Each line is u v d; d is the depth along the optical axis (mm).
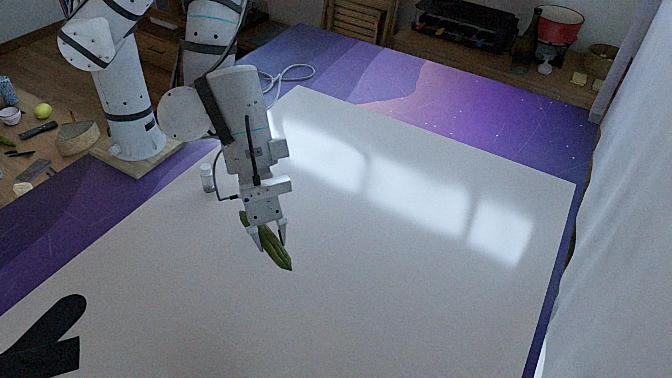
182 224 1130
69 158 2027
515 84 1954
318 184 1258
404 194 1242
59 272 1008
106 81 1122
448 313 973
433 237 1132
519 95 1658
